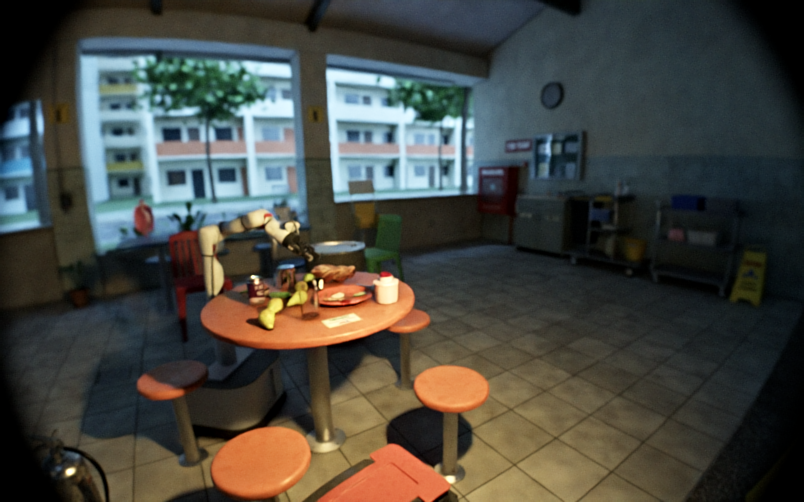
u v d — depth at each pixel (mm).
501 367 2450
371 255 3887
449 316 3345
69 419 1820
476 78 6491
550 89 5536
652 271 4136
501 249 6215
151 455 1625
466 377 1517
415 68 5817
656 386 2132
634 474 1483
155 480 1474
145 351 2698
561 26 5204
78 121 3595
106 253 4006
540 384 2235
